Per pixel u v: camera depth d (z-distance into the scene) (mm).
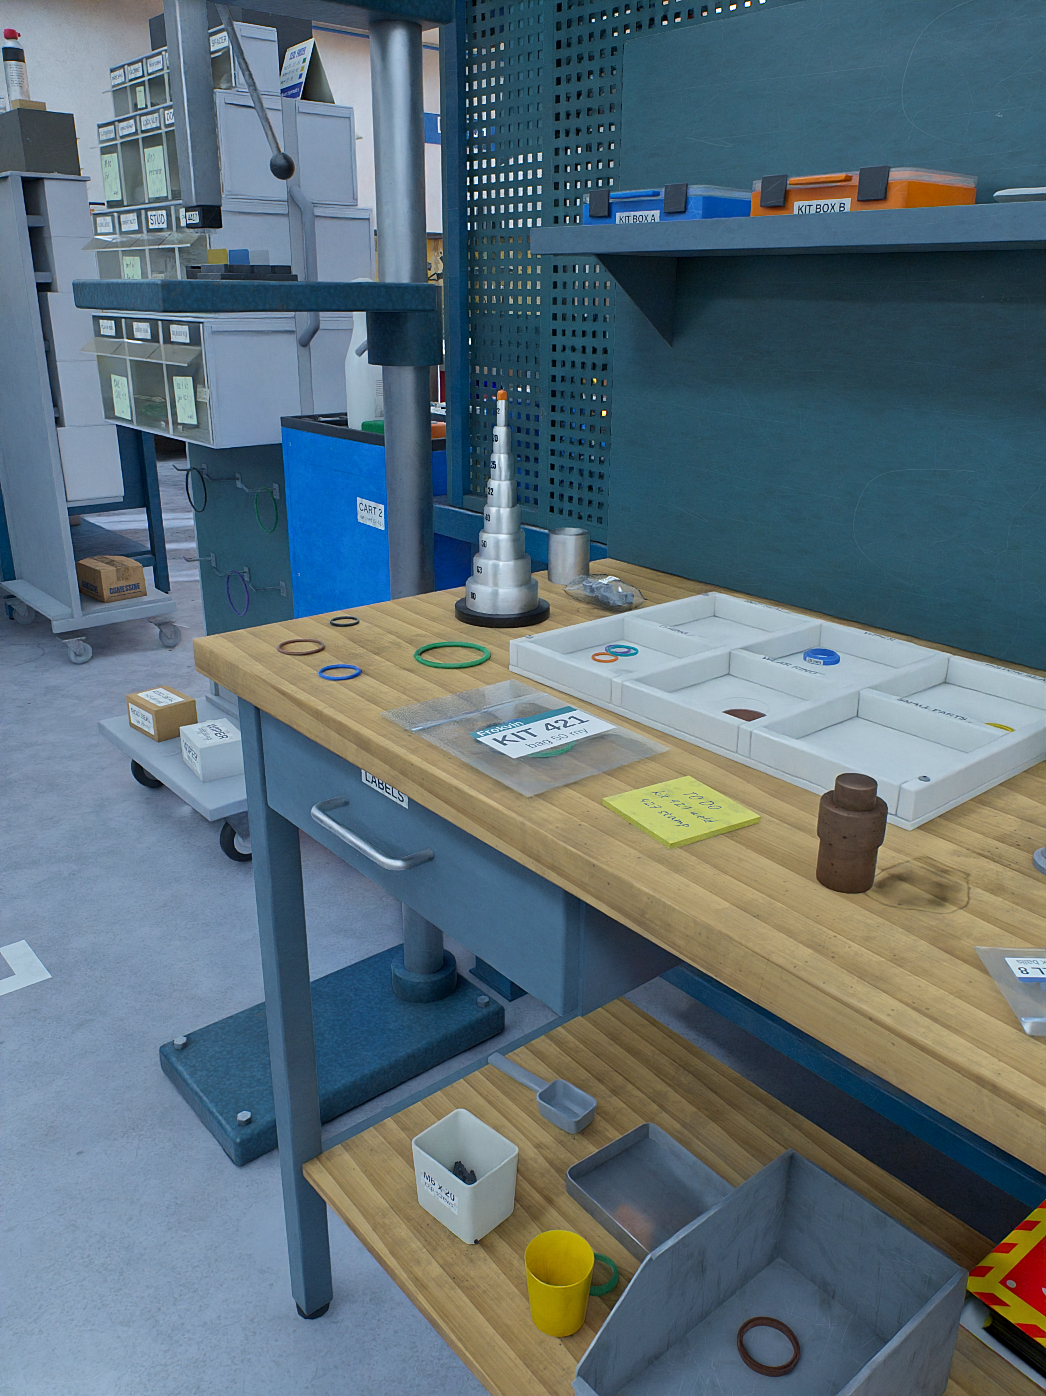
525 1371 1060
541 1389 1042
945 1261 1009
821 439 1164
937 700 940
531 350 1597
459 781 790
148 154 2234
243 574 2624
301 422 2116
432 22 1436
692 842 705
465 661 1046
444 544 1940
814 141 1094
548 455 1586
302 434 2123
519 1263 1177
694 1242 1053
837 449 1152
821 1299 1134
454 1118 1267
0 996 2028
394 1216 1235
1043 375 975
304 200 2091
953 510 1068
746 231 1000
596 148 1388
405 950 1938
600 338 1456
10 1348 1356
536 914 789
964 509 1059
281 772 1070
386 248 1525
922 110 1005
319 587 2204
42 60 7530
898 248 968
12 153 3383
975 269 1000
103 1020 1964
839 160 1078
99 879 2431
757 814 745
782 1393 1037
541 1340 1091
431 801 818
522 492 1683
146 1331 1380
